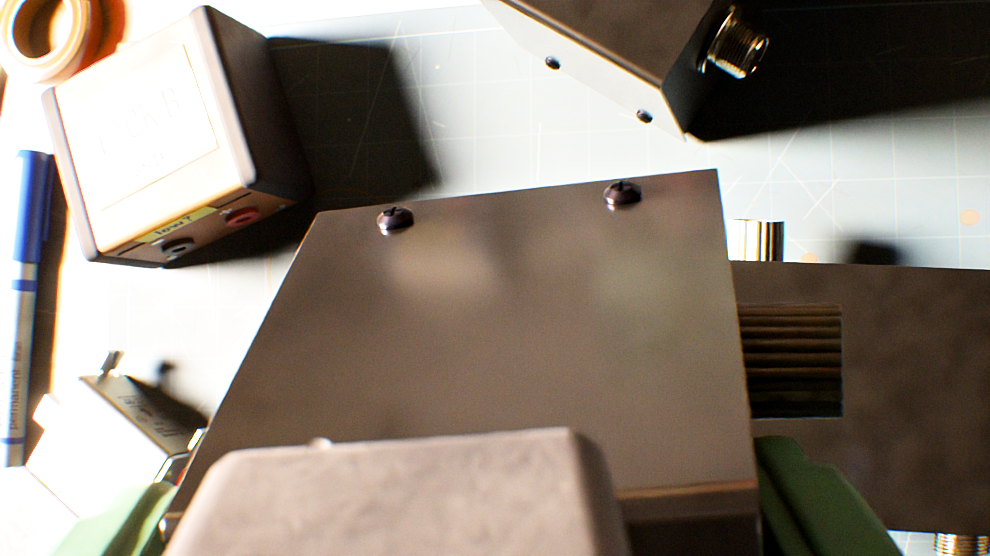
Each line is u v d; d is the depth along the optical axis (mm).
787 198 353
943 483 262
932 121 341
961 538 285
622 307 143
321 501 77
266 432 133
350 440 129
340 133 397
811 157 351
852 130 348
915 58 344
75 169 374
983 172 336
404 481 79
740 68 312
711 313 138
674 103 320
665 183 171
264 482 81
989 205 335
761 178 355
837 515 126
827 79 351
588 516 72
